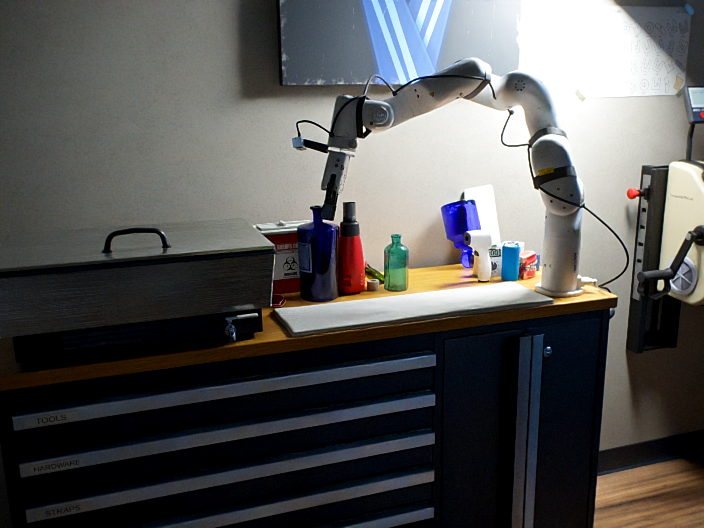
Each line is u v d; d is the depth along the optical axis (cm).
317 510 166.2
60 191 178.6
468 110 211.3
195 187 189.5
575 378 183.2
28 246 148.9
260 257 146.3
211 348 147.3
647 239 235.3
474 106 211.6
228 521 156.1
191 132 185.9
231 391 149.2
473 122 212.7
